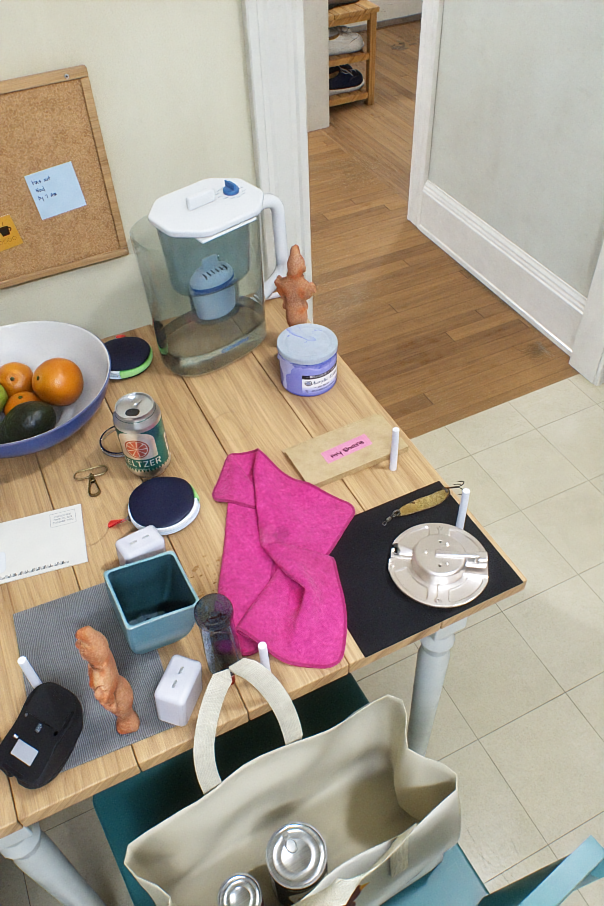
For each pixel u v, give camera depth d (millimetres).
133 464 1065
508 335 2502
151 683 864
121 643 901
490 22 2251
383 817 1031
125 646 898
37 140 1132
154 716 836
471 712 1603
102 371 1166
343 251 2900
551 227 2318
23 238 1220
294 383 1189
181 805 1054
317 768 1004
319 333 1193
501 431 2189
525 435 2174
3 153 1122
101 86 1133
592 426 2191
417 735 1327
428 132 2715
